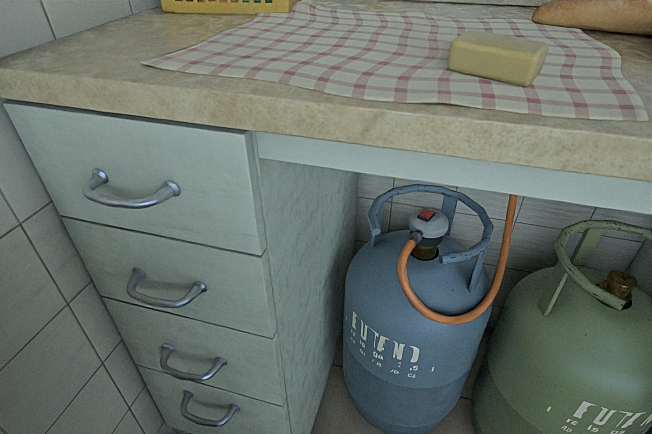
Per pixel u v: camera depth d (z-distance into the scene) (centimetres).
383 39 50.0
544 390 69.8
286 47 47.4
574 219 94.0
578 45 47.4
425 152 34.5
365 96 35.2
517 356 73.3
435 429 99.0
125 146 44.0
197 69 41.0
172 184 45.0
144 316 64.7
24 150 49.5
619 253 95.9
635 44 48.1
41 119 45.2
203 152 41.5
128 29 54.8
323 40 49.7
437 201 101.3
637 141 29.4
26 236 51.6
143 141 42.9
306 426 91.8
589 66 41.4
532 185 35.7
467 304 74.2
